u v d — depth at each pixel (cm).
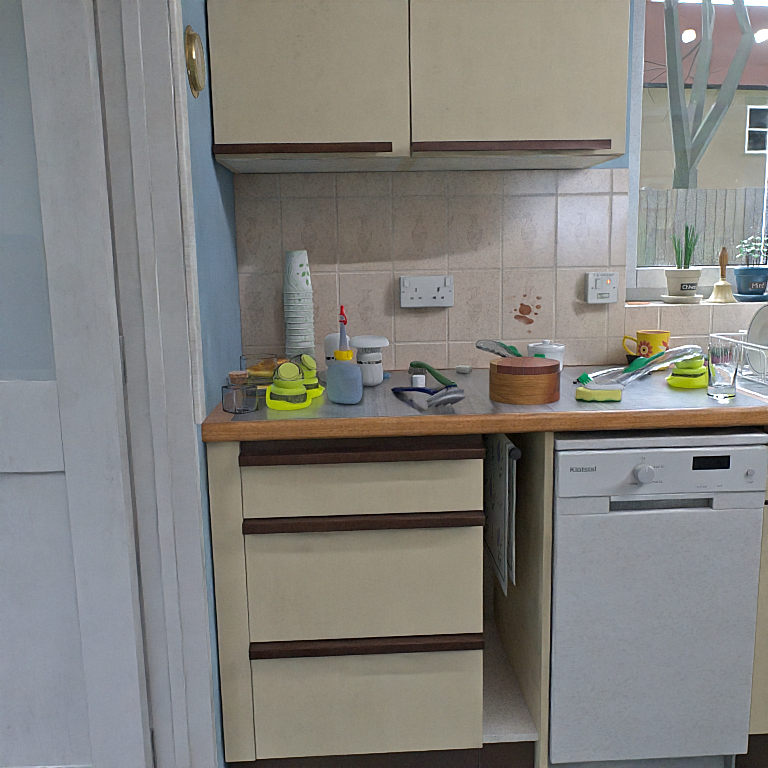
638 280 230.6
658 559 161.2
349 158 175.1
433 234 206.7
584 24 171.0
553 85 172.8
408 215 205.6
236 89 169.4
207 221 163.7
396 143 173.1
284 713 164.0
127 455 143.3
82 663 147.9
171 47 133.4
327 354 193.8
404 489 157.1
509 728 172.2
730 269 231.5
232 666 161.6
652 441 157.0
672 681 166.2
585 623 162.8
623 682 165.6
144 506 146.1
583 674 164.8
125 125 134.5
